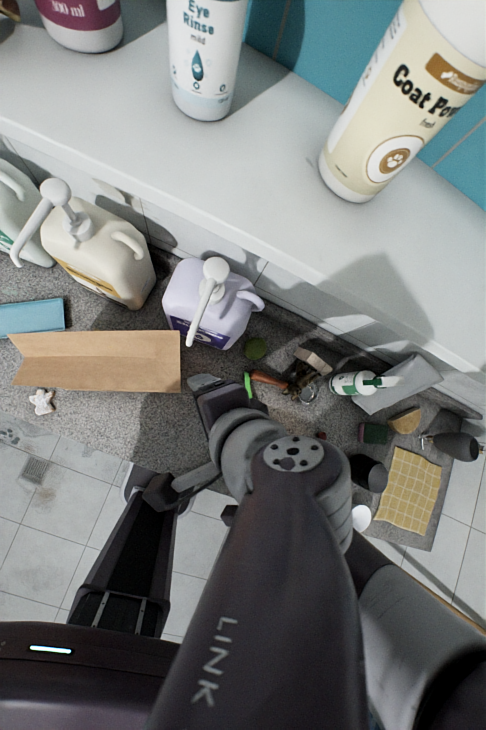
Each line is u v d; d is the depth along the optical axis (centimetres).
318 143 19.7
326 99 20.6
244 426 18.7
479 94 16.9
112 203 49.9
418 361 60.3
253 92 18.7
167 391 43.7
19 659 20.2
